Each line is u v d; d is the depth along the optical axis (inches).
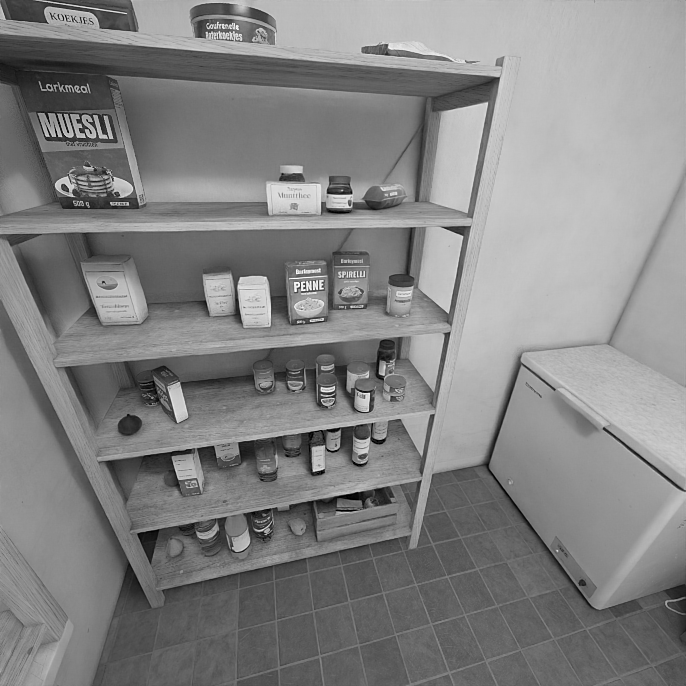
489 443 82.72
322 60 27.95
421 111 45.46
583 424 56.32
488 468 85.28
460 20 41.74
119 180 35.38
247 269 50.07
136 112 38.93
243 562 58.99
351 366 51.79
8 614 27.76
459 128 47.53
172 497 52.62
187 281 48.95
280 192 34.63
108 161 34.47
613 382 59.85
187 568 57.91
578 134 51.76
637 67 49.09
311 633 55.10
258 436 45.10
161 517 49.74
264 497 53.04
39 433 43.03
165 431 45.01
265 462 53.27
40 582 27.30
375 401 51.62
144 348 37.05
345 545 62.01
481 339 66.59
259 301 40.18
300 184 34.59
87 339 38.43
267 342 38.95
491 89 32.79
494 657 53.14
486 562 65.48
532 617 57.85
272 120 42.20
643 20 46.36
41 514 42.07
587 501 56.90
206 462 58.66
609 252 63.65
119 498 45.86
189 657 52.11
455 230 41.70
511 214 55.49
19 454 39.41
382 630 55.70
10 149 37.98
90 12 26.94
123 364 51.10
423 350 64.61
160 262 46.95
